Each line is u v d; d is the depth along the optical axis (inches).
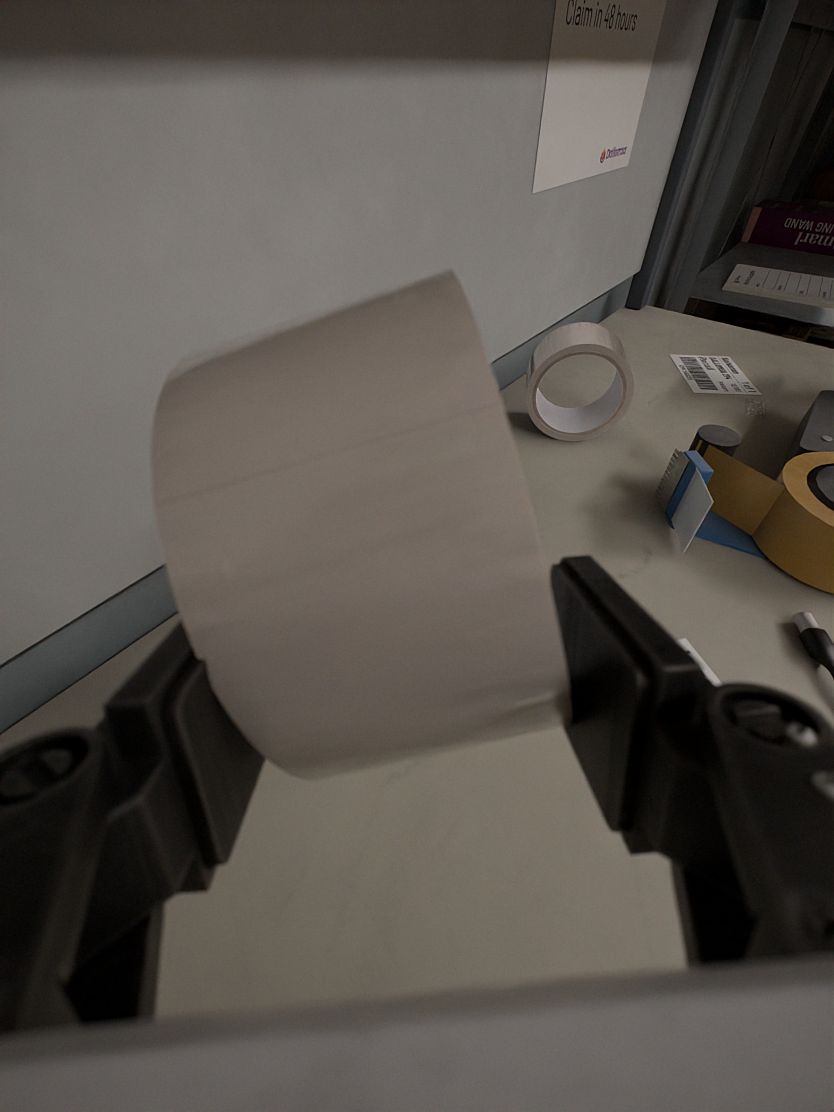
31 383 7.47
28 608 8.98
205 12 7.09
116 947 2.05
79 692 10.81
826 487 12.84
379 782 9.52
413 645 2.46
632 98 17.55
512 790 9.44
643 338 24.94
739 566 13.70
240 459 2.45
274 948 7.74
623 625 2.59
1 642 8.88
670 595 12.93
